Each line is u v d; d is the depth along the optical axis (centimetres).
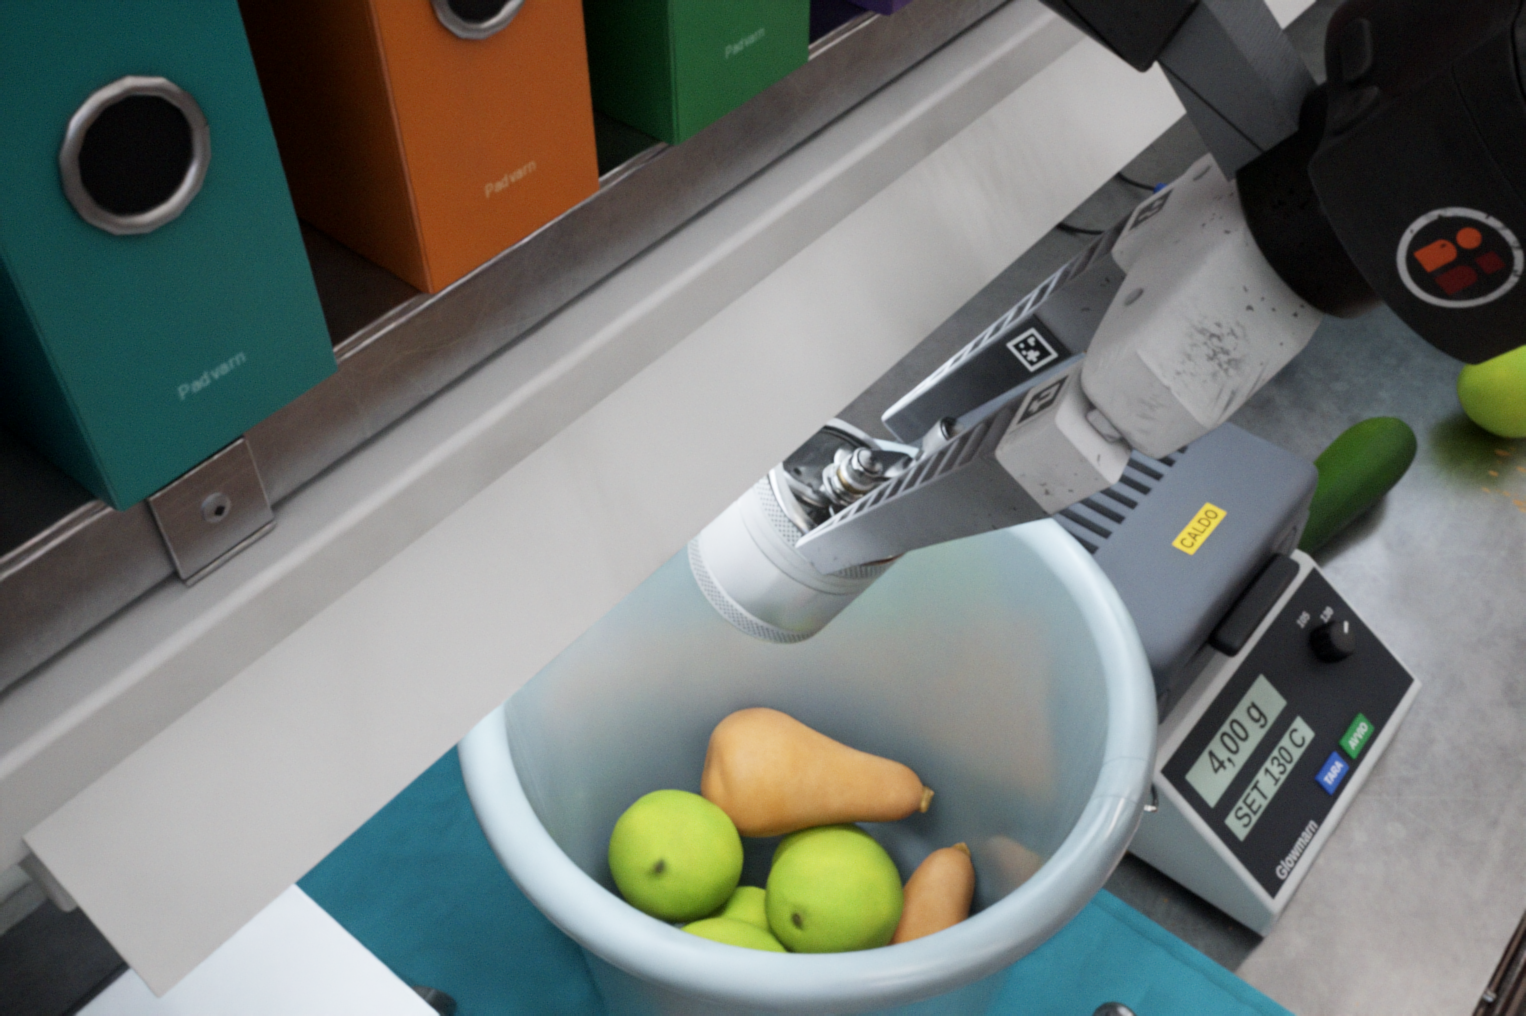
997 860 77.3
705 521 39.8
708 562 52.4
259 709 32.8
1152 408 36.0
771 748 76.4
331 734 33.5
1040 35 49.1
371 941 81.7
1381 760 90.0
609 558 38.1
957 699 76.0
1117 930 82.2
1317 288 35.3
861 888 70.1
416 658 34.9
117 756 30.9
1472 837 86.3
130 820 31.0
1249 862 79.4
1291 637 86.5
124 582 30.6
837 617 76.8
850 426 53.2
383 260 33.9
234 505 31.6
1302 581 88.5
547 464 37.7
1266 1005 79.1
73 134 24.0
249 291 28.6
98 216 25.0
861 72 43.9
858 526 45.5
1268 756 82.6
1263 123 34.9
